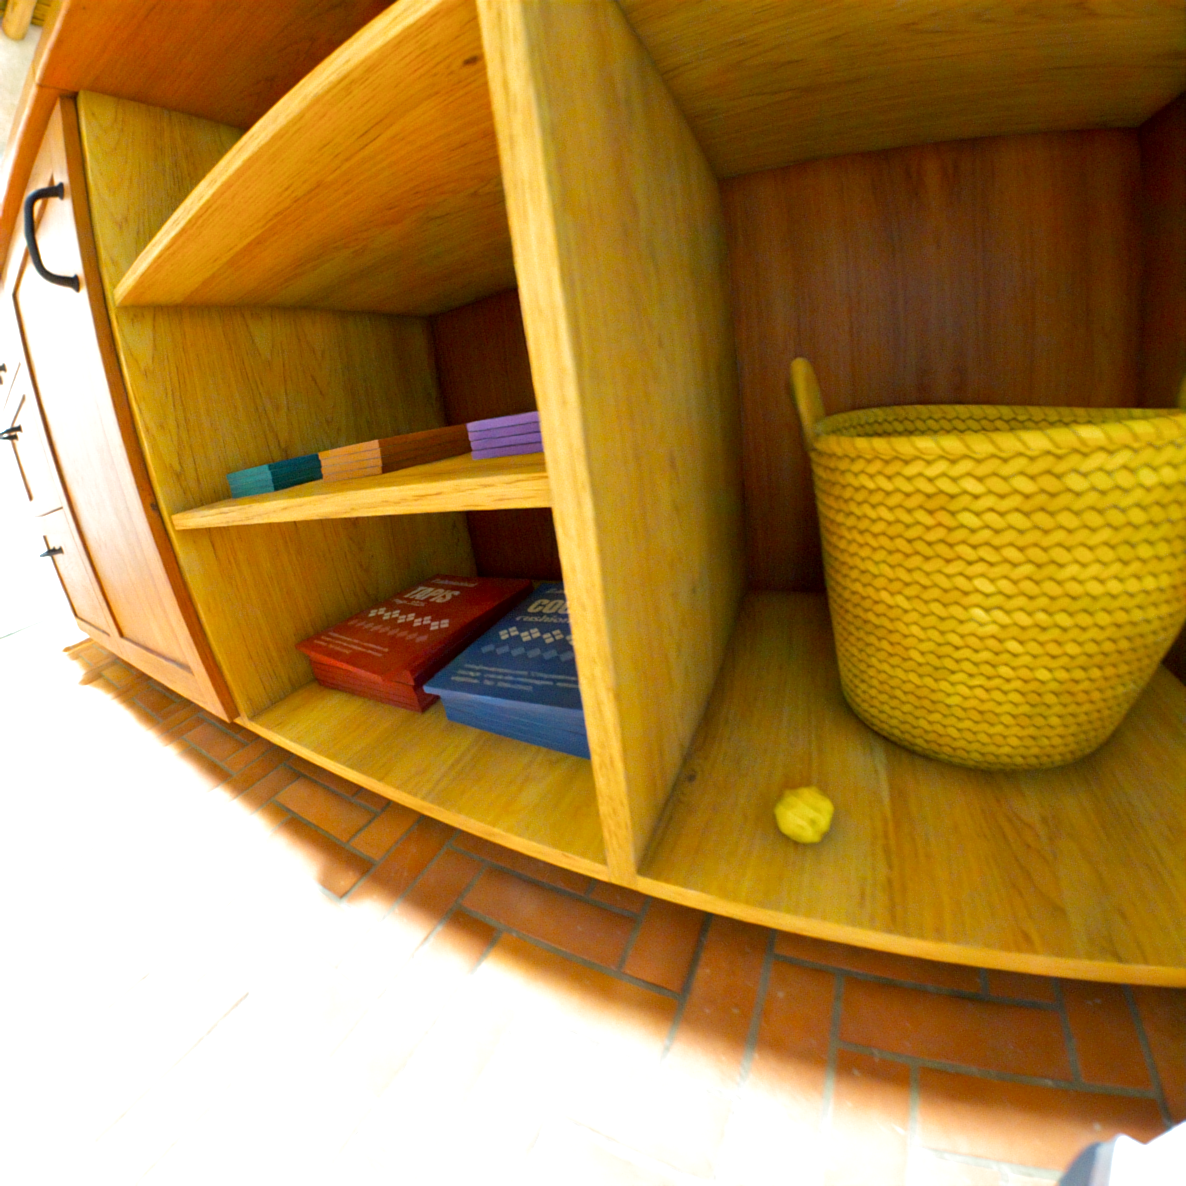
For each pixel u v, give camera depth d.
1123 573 0.207
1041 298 0.424
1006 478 0.223
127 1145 0.189
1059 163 0.358
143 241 0.404
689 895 0.291
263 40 0.342
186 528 0.460
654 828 0.341
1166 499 0.183
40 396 0.603
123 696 0.875
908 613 0.301
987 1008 0.230
